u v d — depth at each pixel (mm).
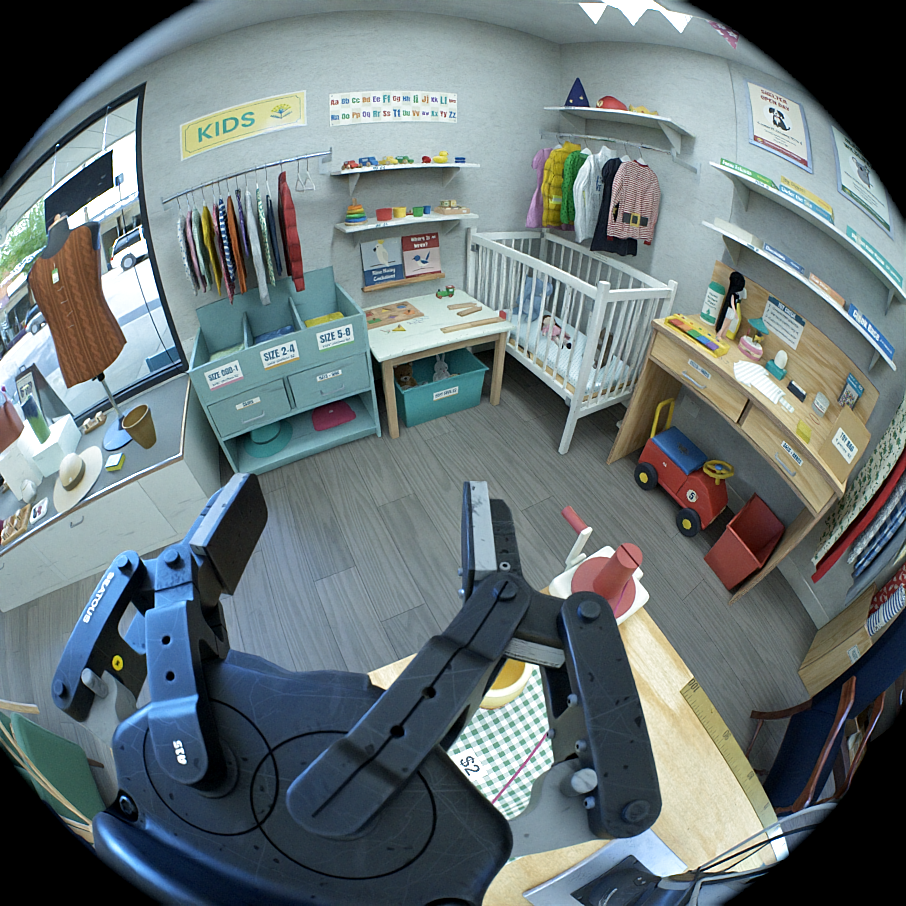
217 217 1020
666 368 1256
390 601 1316
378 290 1883
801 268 656
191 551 88
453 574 1396
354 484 1700
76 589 1150
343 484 1700
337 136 1168
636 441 1785
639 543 1461
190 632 59
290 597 1307
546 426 1975
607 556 409
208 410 1342
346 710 55
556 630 75
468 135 1396
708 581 1296
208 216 1030
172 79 435
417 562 1431
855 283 484
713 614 1184
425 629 1242
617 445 1691
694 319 1286
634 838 174
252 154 1047
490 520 99
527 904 133
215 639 74
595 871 150
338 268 1689
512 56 1008
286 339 1330
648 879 94
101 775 493
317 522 1553
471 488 110
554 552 1453
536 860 185
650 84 768
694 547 1423
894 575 427
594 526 1533
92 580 1213
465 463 1789
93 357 958
